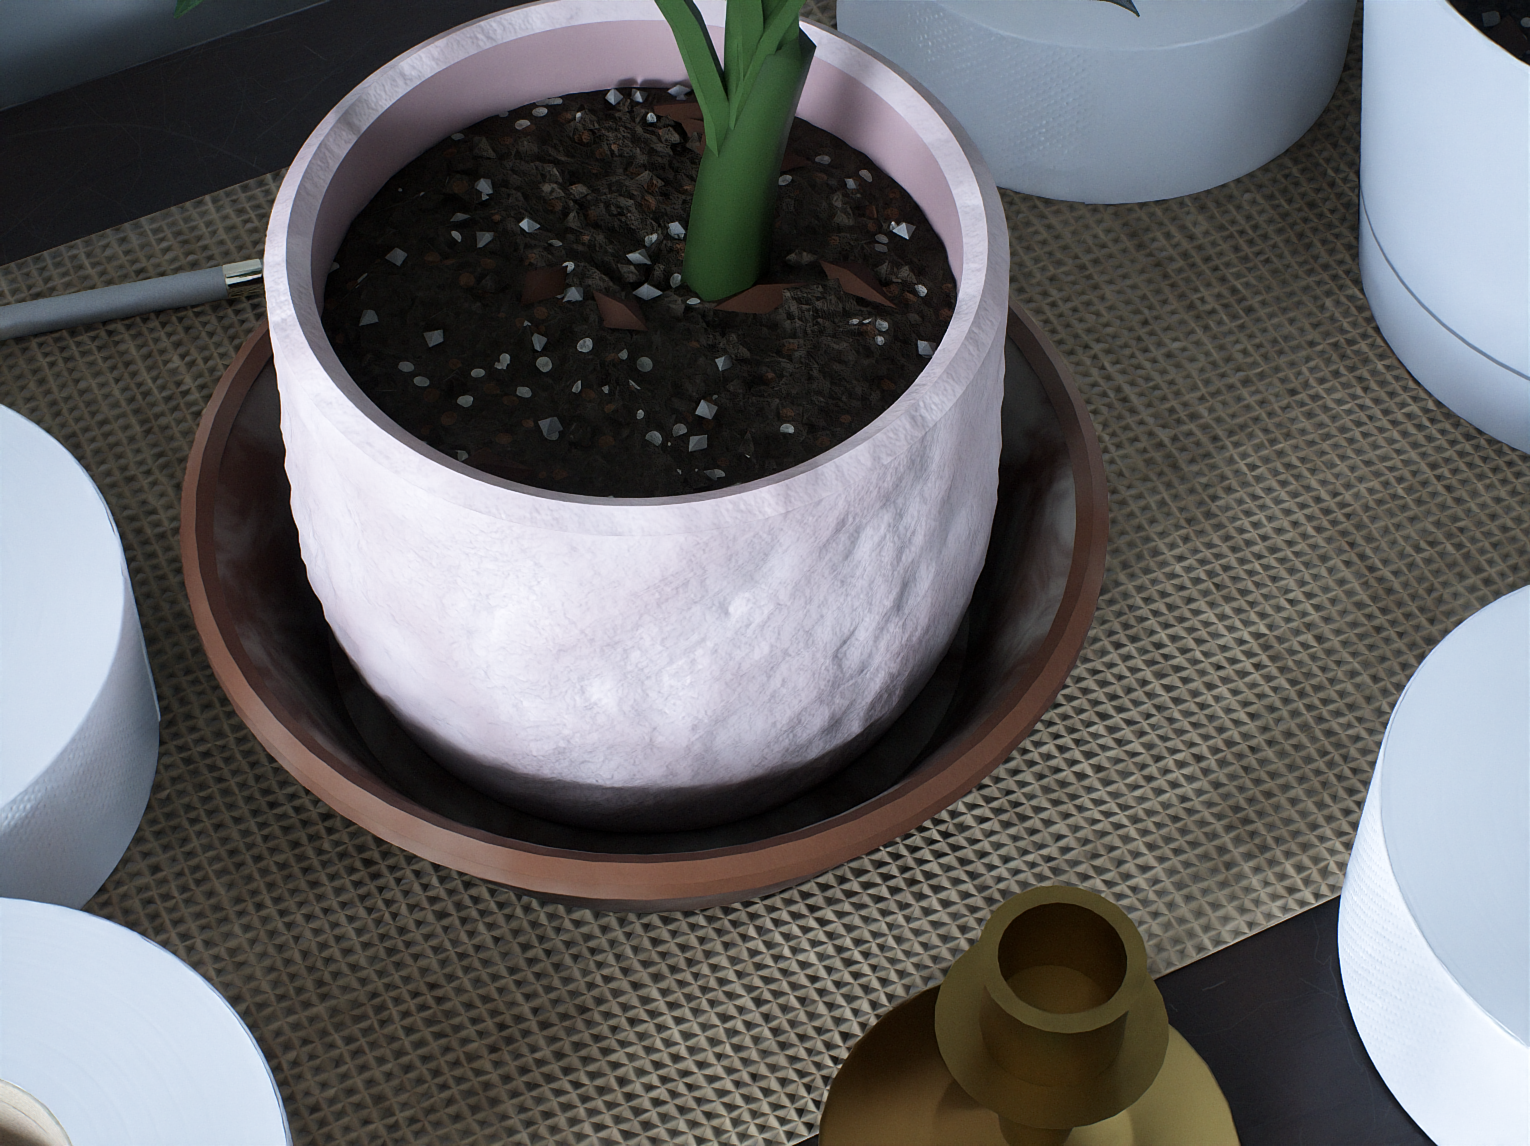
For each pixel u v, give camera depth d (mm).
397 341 662
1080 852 716
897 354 661
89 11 899
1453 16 692
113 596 690
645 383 656
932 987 690
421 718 681
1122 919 612
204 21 921
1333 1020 692
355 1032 688
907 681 687
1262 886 711
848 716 677
